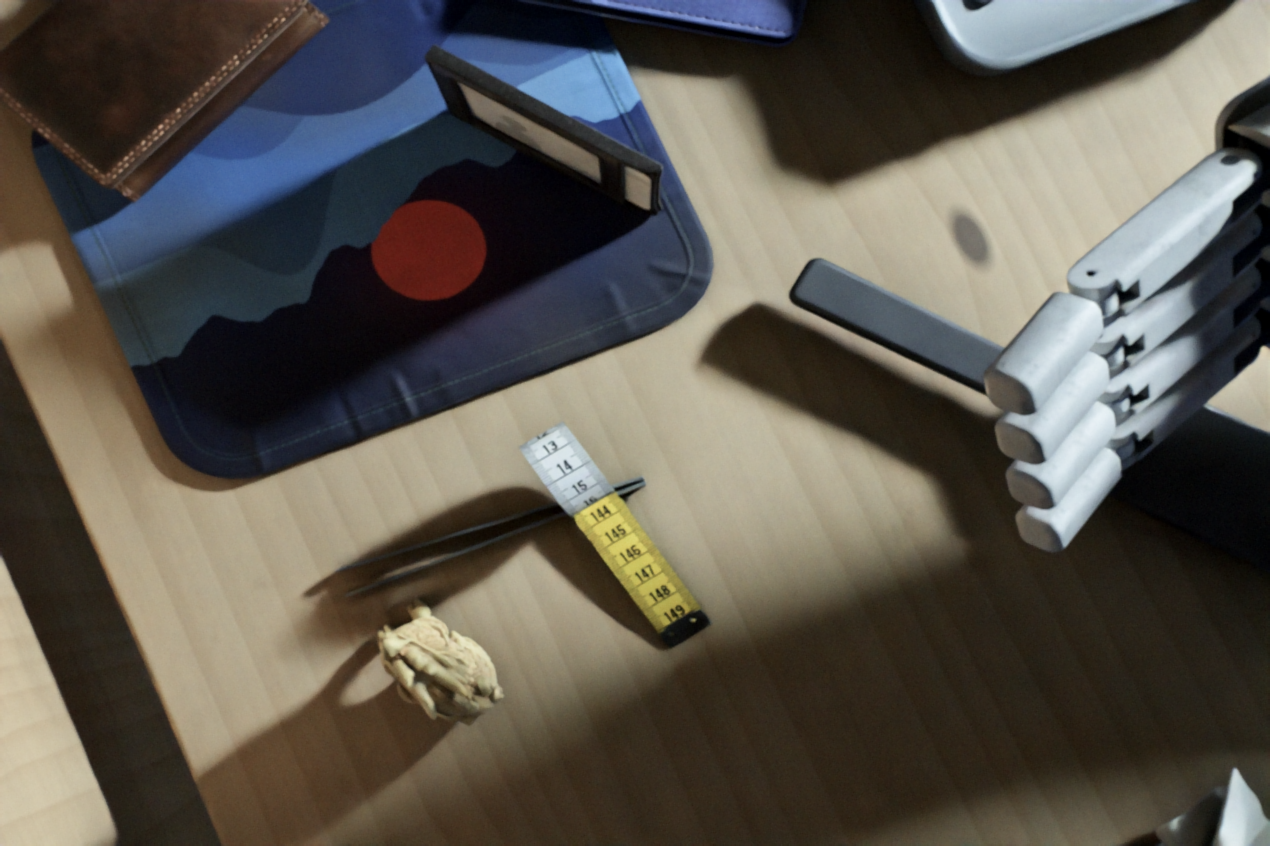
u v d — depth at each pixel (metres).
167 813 0.639
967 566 0.577
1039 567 0.577
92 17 0.579
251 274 0.587
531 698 0.573
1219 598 0.575
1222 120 0.355
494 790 0.570
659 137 0.591
